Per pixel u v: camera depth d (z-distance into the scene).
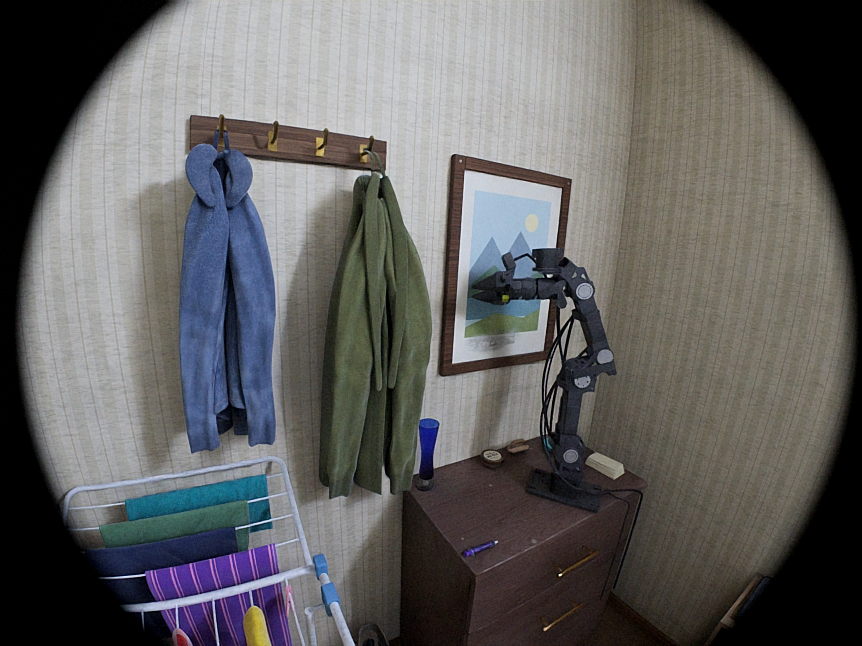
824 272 0.830
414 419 0.898
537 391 1.344
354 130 0.822
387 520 1.124
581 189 1.233
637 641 1.288
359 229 0.721
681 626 1.195
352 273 0.732
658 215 1.254
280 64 0.711
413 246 0.797
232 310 0.668
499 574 0.839
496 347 1.175
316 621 1.073
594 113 1.190
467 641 0.851
